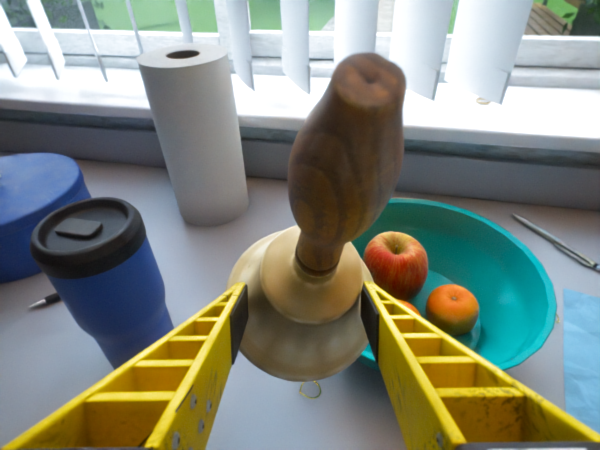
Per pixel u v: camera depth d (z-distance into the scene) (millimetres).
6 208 477
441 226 488
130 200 643
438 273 485
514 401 89
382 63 66
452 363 104
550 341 410
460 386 106
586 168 550
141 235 313
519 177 578
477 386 105
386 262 418
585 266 495
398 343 115
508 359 346
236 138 539
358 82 64
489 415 90
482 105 605
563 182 568
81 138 727
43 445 79
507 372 383
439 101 623
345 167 73
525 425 89
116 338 337
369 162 72
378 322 143
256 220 590
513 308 403
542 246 526
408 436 104
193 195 549
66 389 383
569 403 357
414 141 598
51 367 402
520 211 589
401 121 71
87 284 292
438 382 105
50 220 312
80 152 749
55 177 534
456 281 471
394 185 84
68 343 425
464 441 73
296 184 85
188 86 456
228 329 140
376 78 65
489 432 90
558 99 615
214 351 118
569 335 414
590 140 511
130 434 90
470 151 588
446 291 412
